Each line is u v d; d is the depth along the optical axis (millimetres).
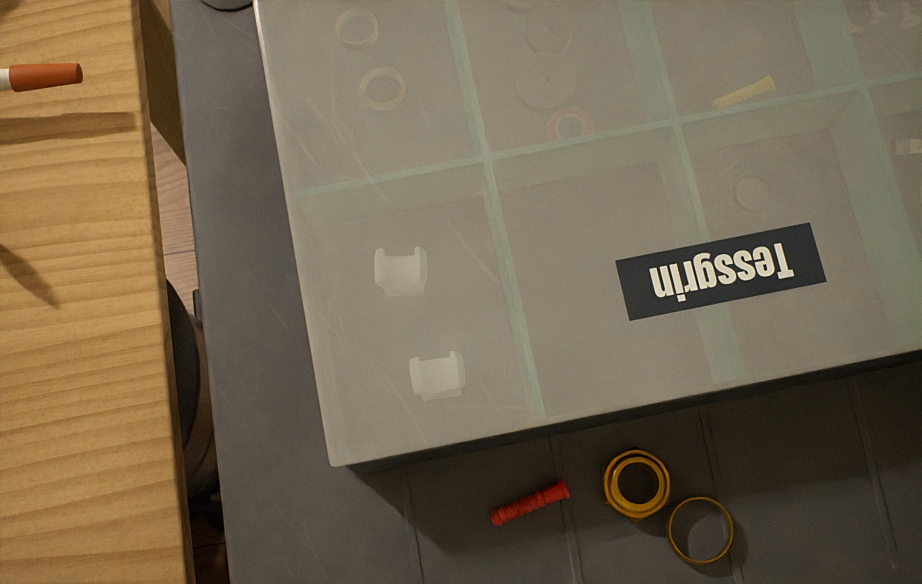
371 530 403
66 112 585
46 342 555
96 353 553
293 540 403
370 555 401
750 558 398
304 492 407
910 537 399
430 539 402
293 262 428
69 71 553
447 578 398
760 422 410
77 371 551
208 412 1150
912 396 411
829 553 398
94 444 542
